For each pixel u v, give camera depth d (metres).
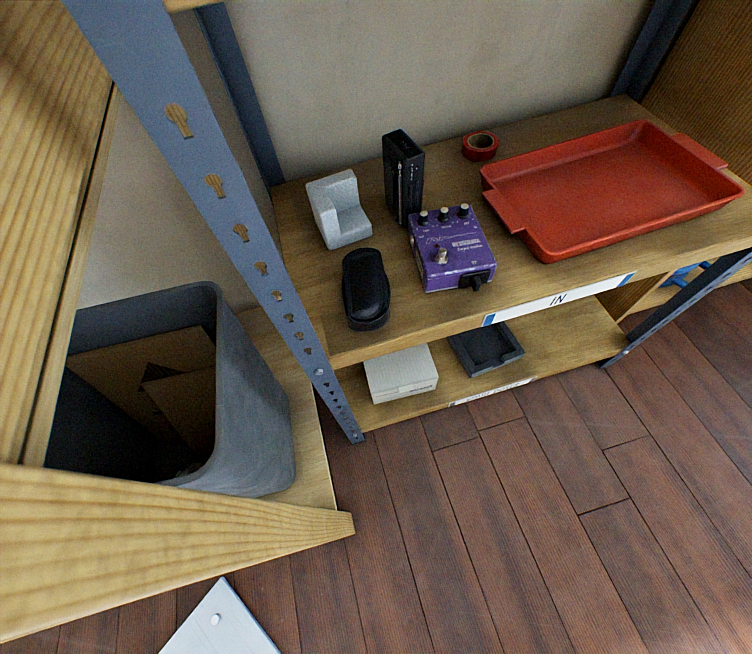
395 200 0.514
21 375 0.125
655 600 0.660
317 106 0.552
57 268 0.155
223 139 0.180
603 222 0.498
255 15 0.441
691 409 0.826
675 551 0.694
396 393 0.760
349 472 0.830
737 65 0.535
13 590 0.093
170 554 0.158
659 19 0.560
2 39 0.162
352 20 0.472
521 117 0.668
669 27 0.557
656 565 0.686
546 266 0.474
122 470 0.597
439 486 0.796
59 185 0.172
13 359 0.124
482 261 0.438
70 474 0.120
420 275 0.482
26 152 0.157
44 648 0.716
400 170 0.448
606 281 0.458
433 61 0.542
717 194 0.490
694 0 0.571
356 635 0.677
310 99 0.540
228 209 0.215
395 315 0.458
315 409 0.712
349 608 0.700
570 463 0.793
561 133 0.616
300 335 0.456
